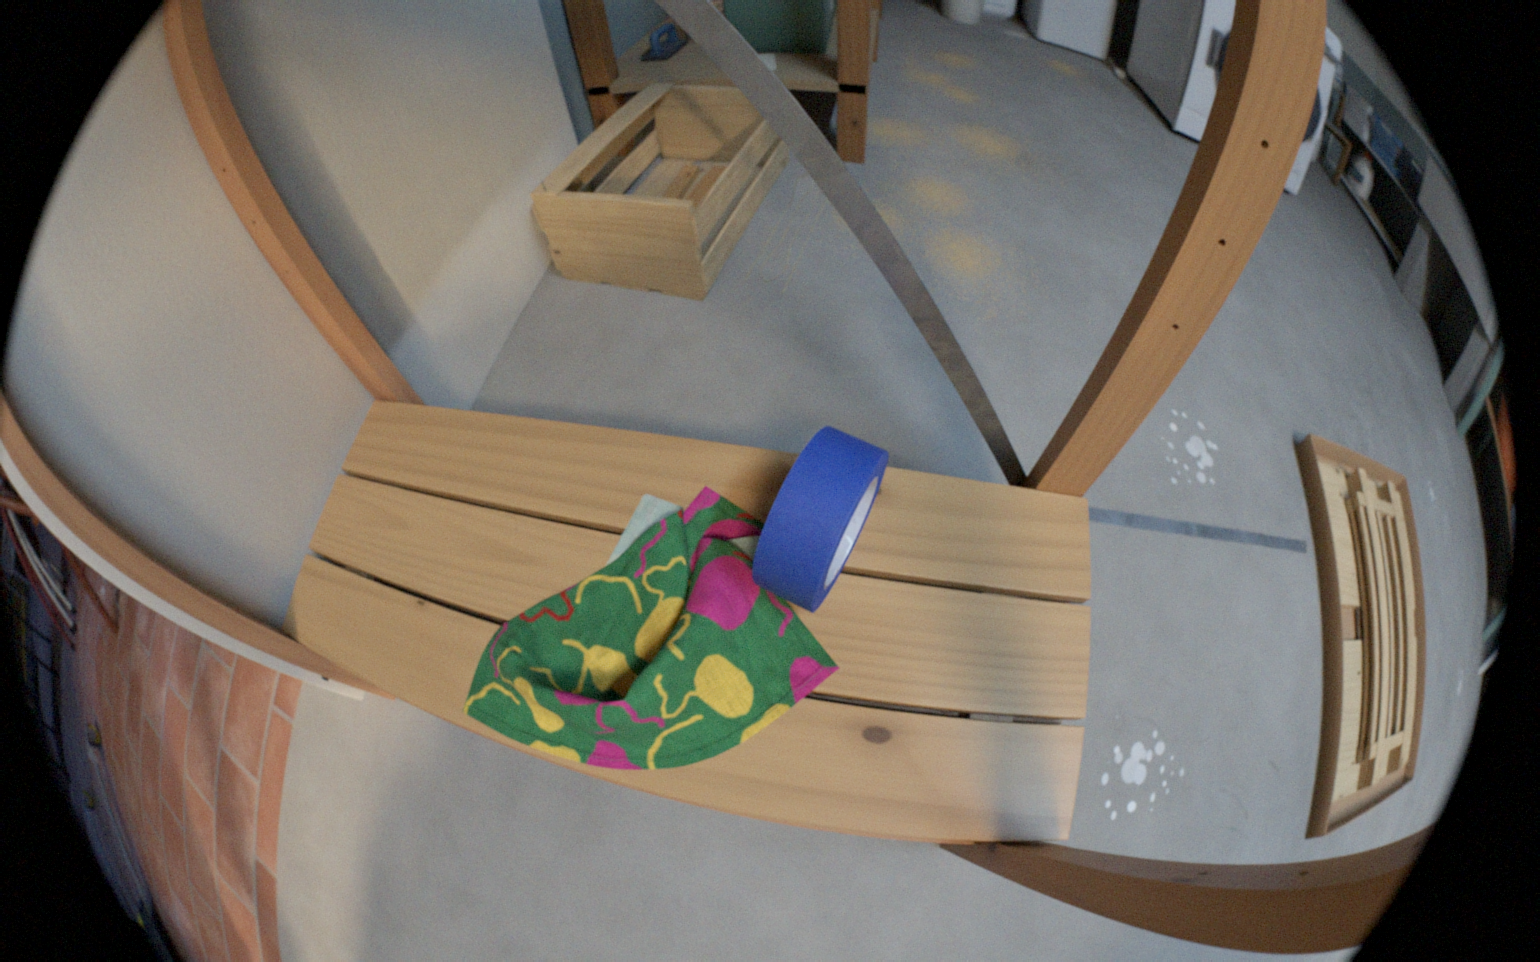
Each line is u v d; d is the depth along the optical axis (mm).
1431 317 786
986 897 444
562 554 454
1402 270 837
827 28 910
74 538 158
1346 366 719
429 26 440
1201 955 323
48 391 108
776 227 907
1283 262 875
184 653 604
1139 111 1210
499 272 774
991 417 423
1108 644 557
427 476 501
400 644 423
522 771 542
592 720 343
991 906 438
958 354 373
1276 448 648
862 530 446
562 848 500
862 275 840
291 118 318
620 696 396
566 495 480
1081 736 353
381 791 524
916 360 757
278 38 237
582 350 809
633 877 485
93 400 177
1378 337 765
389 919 437
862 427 713
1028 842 342
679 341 800
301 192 376
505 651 397
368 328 538
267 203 303
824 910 458
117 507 219
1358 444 630
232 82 214
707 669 377
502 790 531
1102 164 1015
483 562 455
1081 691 369
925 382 739
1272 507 604
